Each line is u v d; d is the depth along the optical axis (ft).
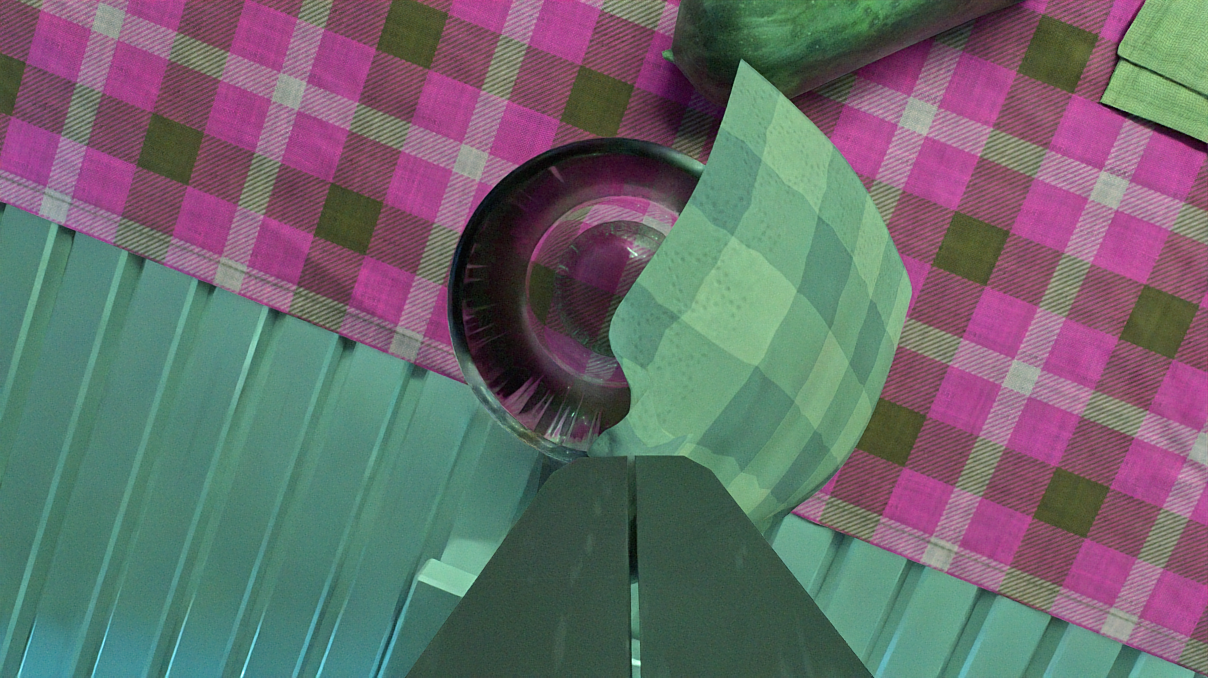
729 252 0.485
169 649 0.978
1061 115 0.806
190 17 0.845
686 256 0.477
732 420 0.500
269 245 0.869
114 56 0.855
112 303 0.895
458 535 0.898
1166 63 0.777
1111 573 0.857
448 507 0.936
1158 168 0.807
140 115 0.860
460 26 0.830
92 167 0.870
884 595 0.878
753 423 0.516
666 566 0.352
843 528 0.868
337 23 0.837
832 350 0.575
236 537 0.914
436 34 0.833
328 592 0.927
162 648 0.960
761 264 0.493
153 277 0.884
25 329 0.903
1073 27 0.796
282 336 0.883
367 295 0.869
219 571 0.920
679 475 0.421
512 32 0.828
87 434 0.943
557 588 0.342
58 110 0.865
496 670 0.300
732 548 0.363
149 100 0.858
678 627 0.317
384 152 0.850
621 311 0.470
